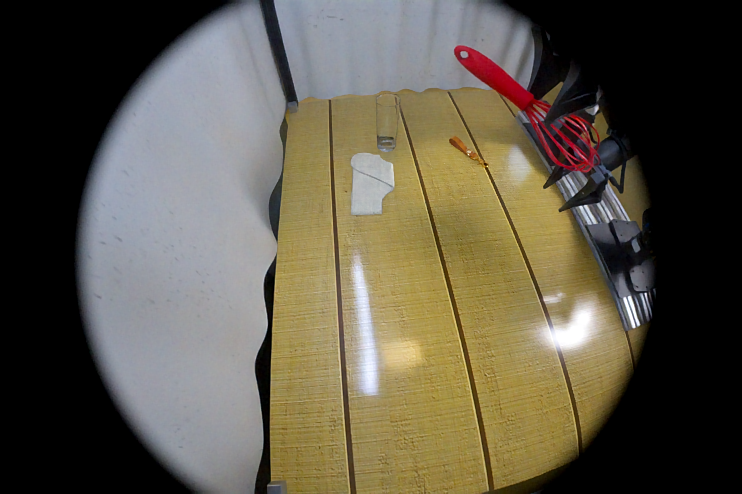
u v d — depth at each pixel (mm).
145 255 231
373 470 406
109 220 189
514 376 465
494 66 305
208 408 307
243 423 379
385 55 791
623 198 1687
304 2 607
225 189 395
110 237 189
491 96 882
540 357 478
